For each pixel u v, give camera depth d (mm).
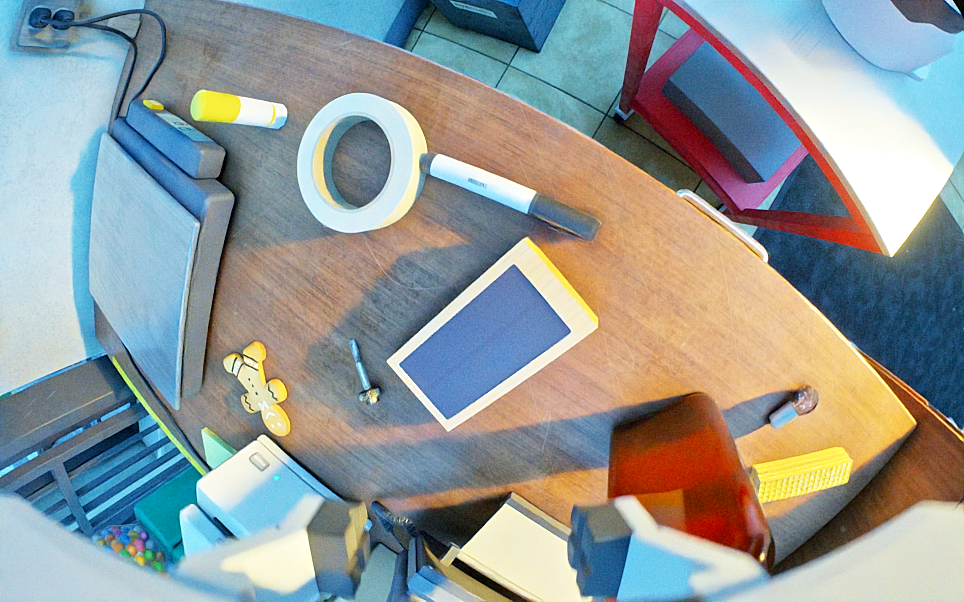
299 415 414
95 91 380
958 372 631
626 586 65
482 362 298
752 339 244
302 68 301
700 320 255
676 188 908
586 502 325
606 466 309
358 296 343
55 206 416
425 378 319
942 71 147
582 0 834
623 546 67
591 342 287
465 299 288
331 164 317
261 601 54
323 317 363
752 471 264
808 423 240
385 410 368
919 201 210
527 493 342
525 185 272
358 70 286
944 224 583
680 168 890
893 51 159
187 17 331
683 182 898
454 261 305
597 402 297
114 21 316
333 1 702
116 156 346
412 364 319
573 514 82
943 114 165
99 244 408
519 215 279
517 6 641
